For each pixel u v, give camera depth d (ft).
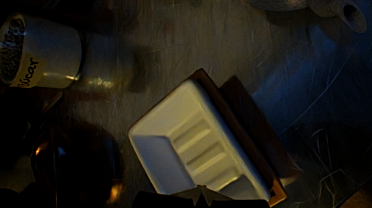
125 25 1.047
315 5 0.673
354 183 0.720
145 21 1.016
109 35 1.069
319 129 0.773
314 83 0.796
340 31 0.793
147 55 0.990
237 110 0.855
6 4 1.370
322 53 0.801
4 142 1.242
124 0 1.068
